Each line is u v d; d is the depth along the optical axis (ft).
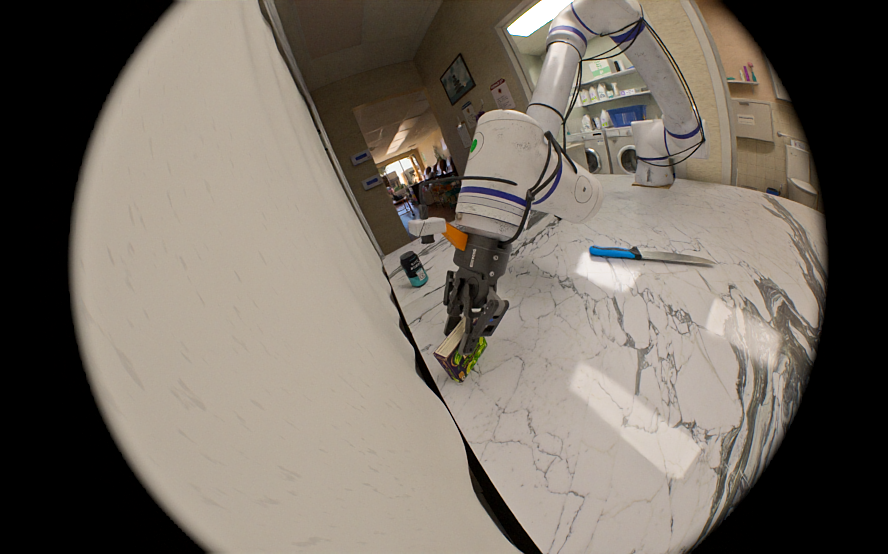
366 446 0.262
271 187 0.334
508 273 1.726
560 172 0.798
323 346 0.316
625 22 0.535
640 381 0.572
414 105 12.978
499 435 0.678
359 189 7.613
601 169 8.036
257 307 0.209
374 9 2.827
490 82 4.448
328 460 0.171
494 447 0.636
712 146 1.176
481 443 0.670
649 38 0.544
